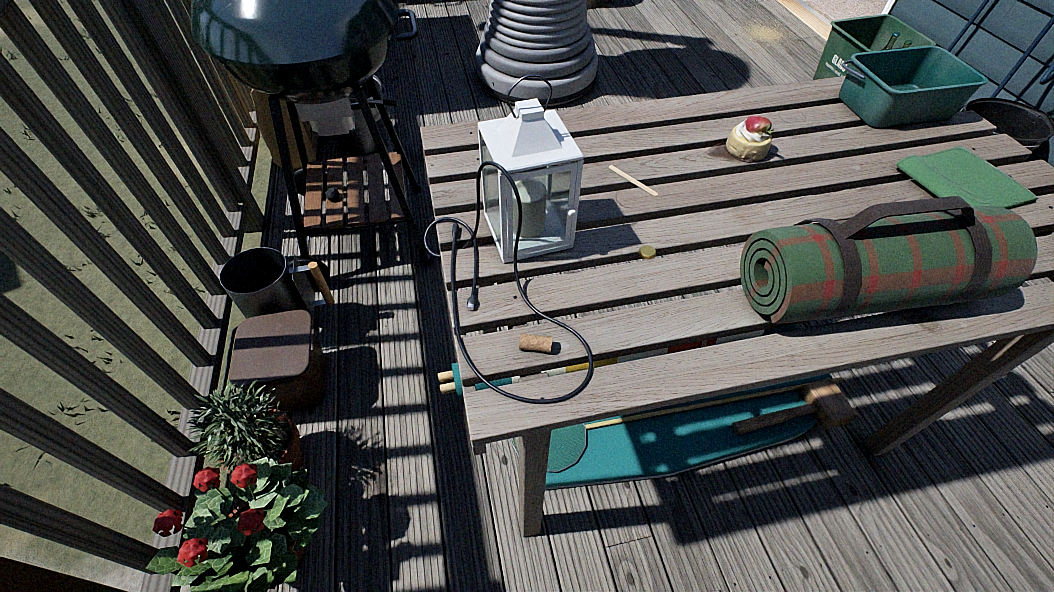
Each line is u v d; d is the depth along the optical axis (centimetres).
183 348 129.2
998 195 90.7
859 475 133.9
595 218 87.9
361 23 118.7
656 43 281.6
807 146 101.4
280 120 135.3
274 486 104.4
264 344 132.7
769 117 107.7
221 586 94.4
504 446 137.4
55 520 81.5
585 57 234.9
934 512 128.3
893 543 123.7
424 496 129.0
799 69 264.9
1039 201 91.5
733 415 138.1
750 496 129.8
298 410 143.3
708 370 69.3
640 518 126.3
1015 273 69.3
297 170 188.4
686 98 112.1
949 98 101.8
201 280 145.8
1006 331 74.0
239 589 100.3
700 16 302.3
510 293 77.3
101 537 90.2
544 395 66.7
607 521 125.7
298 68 115.5
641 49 277.4
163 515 91.0
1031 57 195.6
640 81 256.5
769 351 71.4
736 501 129.2
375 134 143.2
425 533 123.5
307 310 154.3
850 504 129.1
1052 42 188.8
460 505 127.6
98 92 114.7
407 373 150.9
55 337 87.3
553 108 240.4
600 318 74.6
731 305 76.4
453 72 260.3
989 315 75.7
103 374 97.0
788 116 108.0
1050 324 75.1
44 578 75.0
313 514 105.4
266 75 118.0
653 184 96.4
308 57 114.7
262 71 117.0
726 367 69.7
